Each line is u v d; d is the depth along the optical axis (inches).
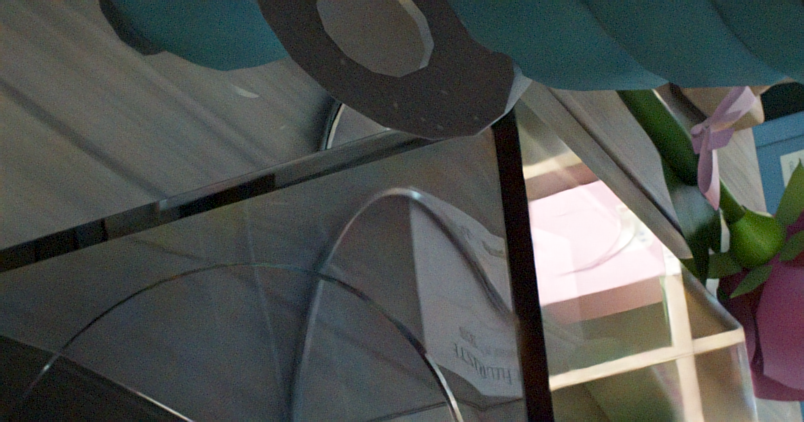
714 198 19.87
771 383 21.46
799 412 25.27
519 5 3.75
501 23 3.82
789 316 20.69
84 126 10.89
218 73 12.59
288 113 13.40
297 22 4.20
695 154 20.57
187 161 11.90
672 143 20.42
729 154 25.40
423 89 4.13
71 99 10.84
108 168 11.02
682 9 3.53
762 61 3.60
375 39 4.08
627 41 3.68
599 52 3.77
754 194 26.15
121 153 11.19
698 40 3.59
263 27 5.17
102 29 11.36
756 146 96.29
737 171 25.57
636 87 3.92
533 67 3.92
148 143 11.51
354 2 4.02
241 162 12.56
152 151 11.53
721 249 23.64
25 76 10.46
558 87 4.04
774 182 95.23
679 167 20.59
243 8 5.11
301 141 13.47
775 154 95.82
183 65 12.17
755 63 3.64
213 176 12.15
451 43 3.98
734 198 20.91
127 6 5.22
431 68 4.07
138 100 11.54
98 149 10.97
